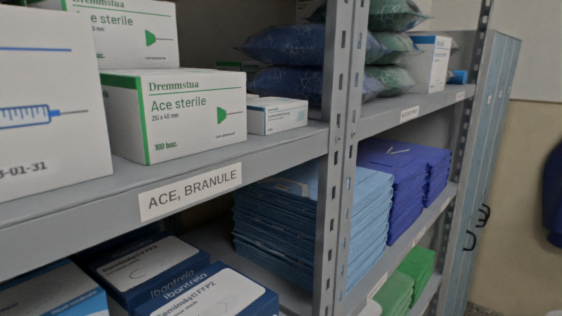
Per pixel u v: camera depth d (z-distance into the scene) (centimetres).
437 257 136.8
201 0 80.4
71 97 21.8
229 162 30.0
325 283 50.1
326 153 47.6
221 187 29.8
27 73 19.8
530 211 198.6
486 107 131.9
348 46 41.8
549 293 201.9
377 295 99.4
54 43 20.5
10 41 18.9
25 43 19.5
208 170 28.3
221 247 81.2
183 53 79.3
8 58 19.0
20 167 20.4
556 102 180.3
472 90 109.8
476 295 228.7
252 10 93.6
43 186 21.5
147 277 48.9
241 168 31.4
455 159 124.3
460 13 198.5
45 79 20.5
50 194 21.4
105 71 30.4
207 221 95.8
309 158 40.4
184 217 89.1
